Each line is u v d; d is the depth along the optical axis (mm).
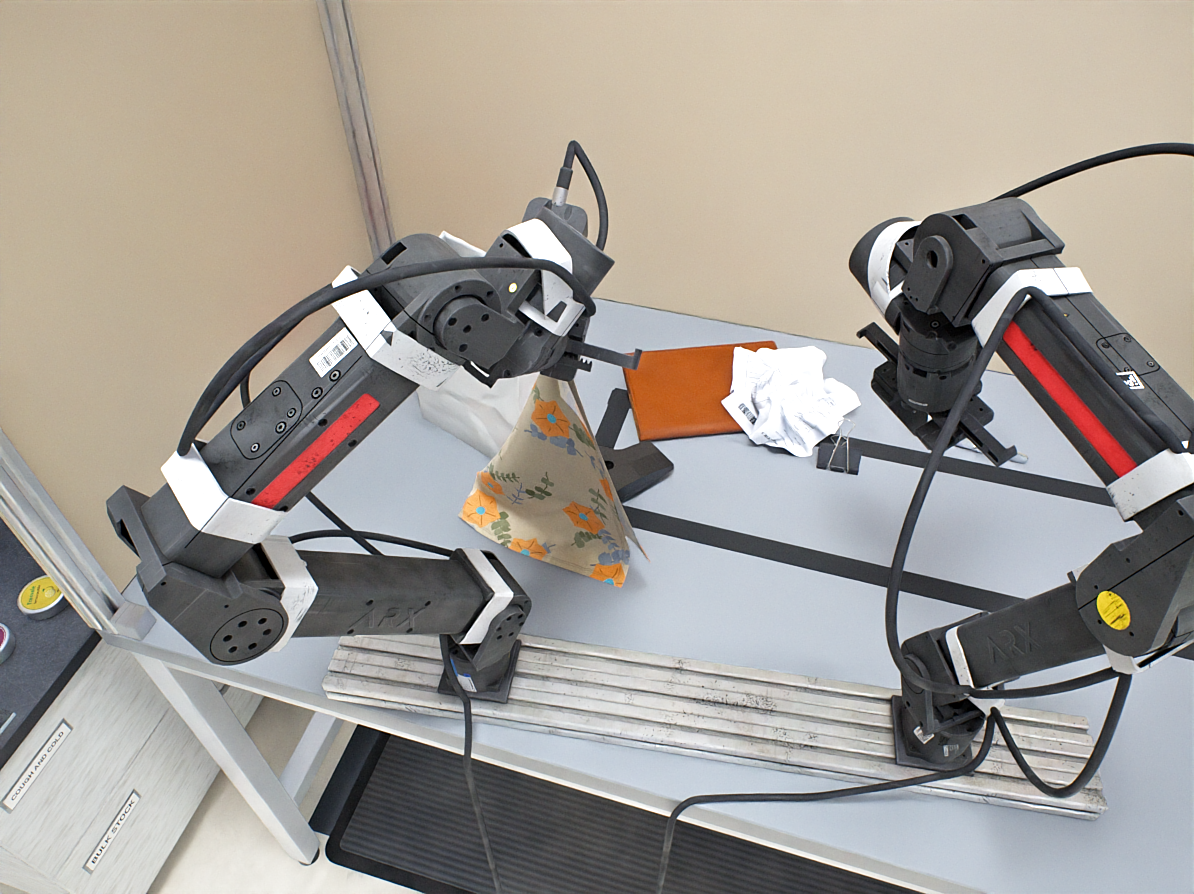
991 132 999
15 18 711
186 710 1095
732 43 1012
